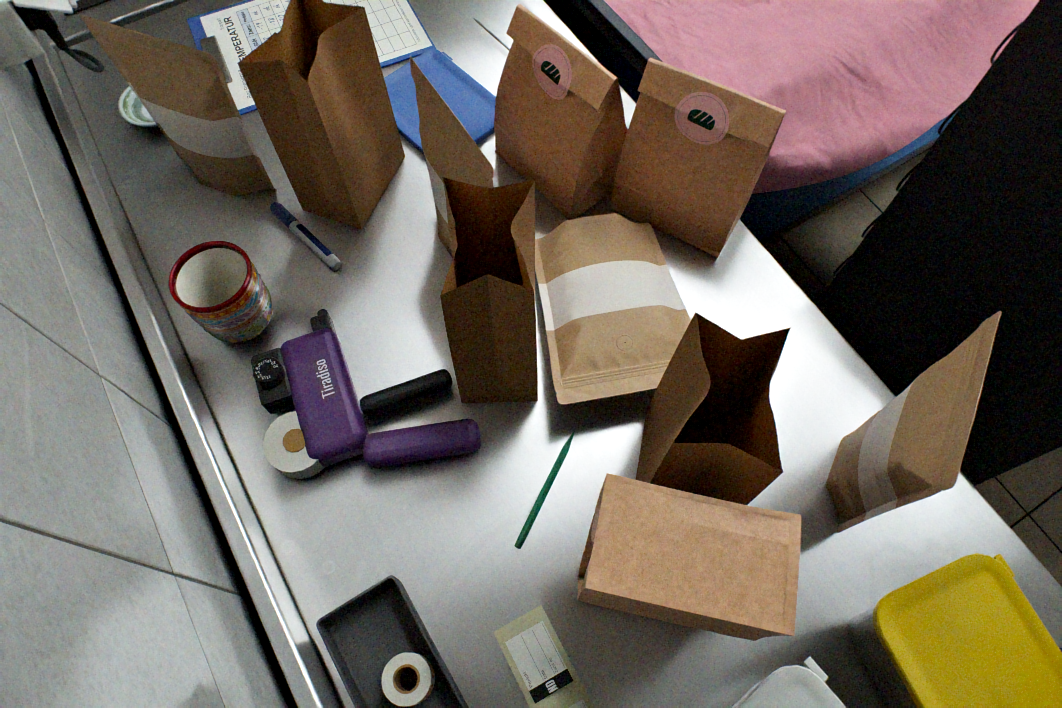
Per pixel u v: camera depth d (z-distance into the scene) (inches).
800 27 45.17
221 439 30.38
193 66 29.13
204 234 35.02
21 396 18.05
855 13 45.77
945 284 46.07
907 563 28.30
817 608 27.57
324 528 28.85
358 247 34.71
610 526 20.90
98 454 20.82
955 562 24.37
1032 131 35.91
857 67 44.36
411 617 27.28
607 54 75.93
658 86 29.35
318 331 30.94
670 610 20.77
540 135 32.76
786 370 31.95
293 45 29.99
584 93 29.60
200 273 30.77
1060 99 33.90
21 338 19.85
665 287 31.92
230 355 32.18
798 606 27.60
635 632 27.19
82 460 19.57
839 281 54.86
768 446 22.02
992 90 36.58
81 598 15.76
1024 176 37.56
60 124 35.03
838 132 44.18
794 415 31.02
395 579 26.68
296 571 28.12
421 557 28.37
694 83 28.69
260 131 37.89
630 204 34.66
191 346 32.37
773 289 33.76
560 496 29.46
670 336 30.18
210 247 29.95
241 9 41.78
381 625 27.15
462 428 29.23
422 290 33.67
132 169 36.78
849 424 30.85
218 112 30.92
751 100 28.09
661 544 20.64
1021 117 36.02
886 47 45.00
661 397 27.37
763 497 29.46
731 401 28.27
